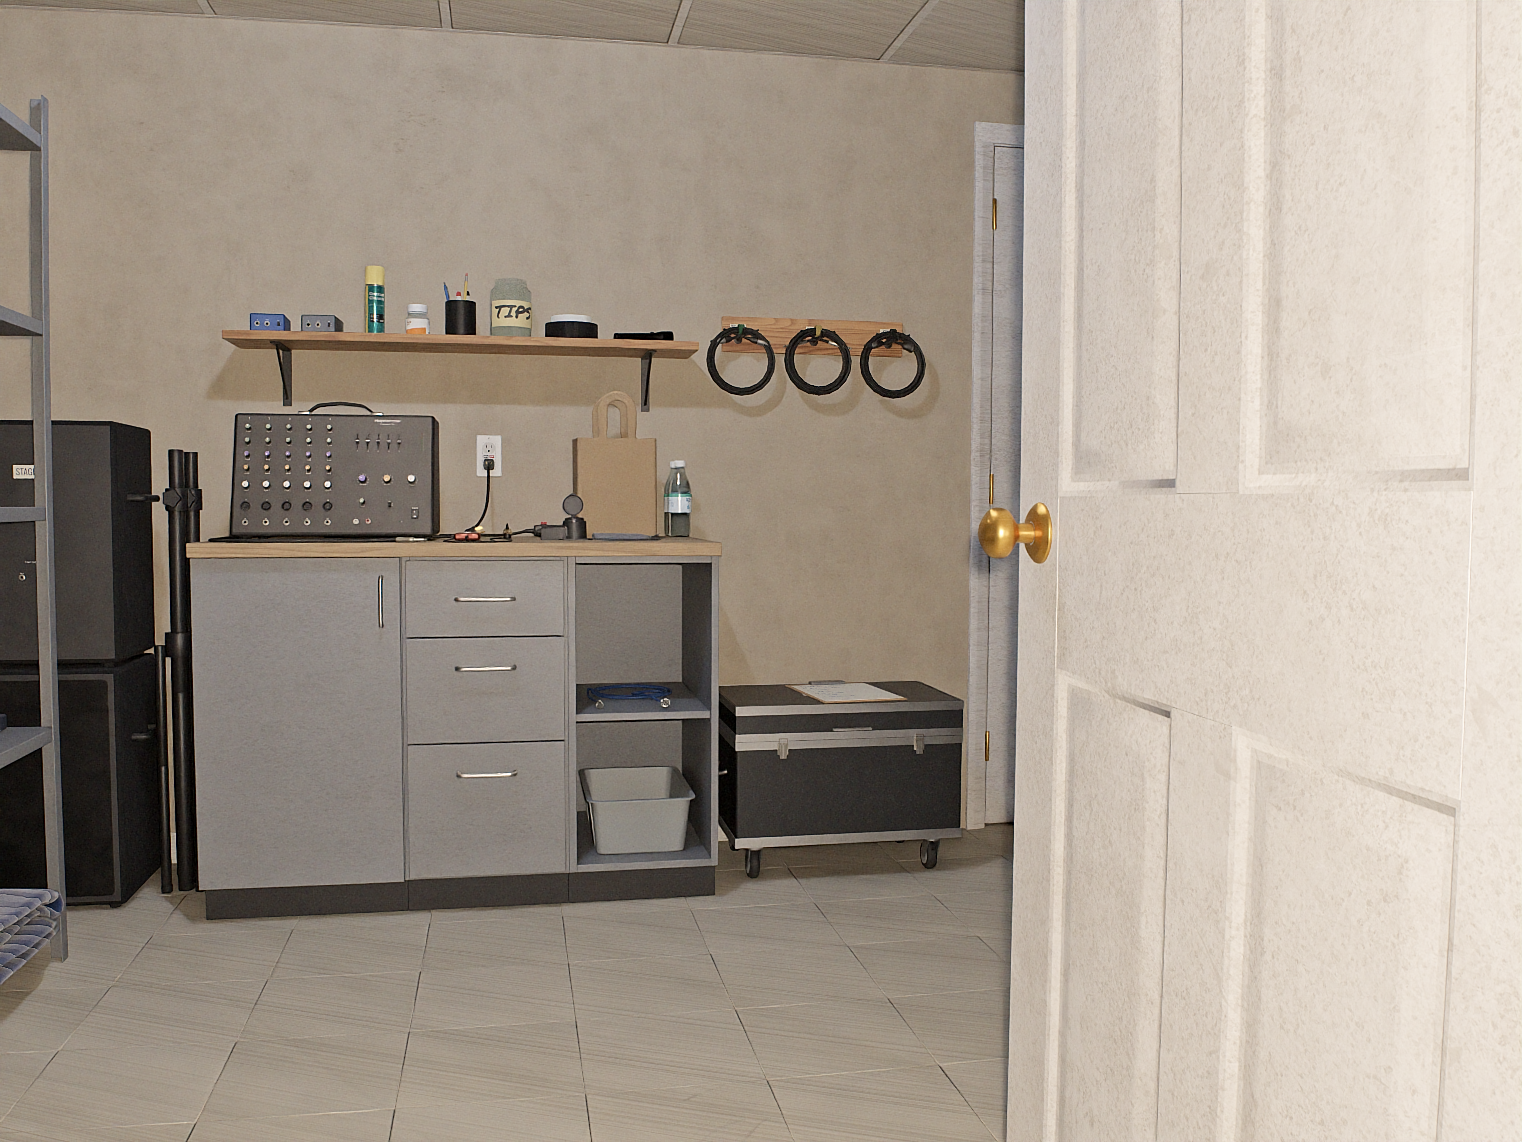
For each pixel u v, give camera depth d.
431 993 2.456
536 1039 2.248
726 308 3.531
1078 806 1.248
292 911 2.904
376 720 2.850
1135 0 1.109
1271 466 0.915
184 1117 1.932
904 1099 2.026
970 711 3.724
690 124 3.482
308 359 3.320
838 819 3.199
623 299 3.474
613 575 3.490
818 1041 2.249
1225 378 0.964
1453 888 0.714
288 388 3.311
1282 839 0.891
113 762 2.902
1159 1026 1.087
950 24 3.287
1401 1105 0.760
